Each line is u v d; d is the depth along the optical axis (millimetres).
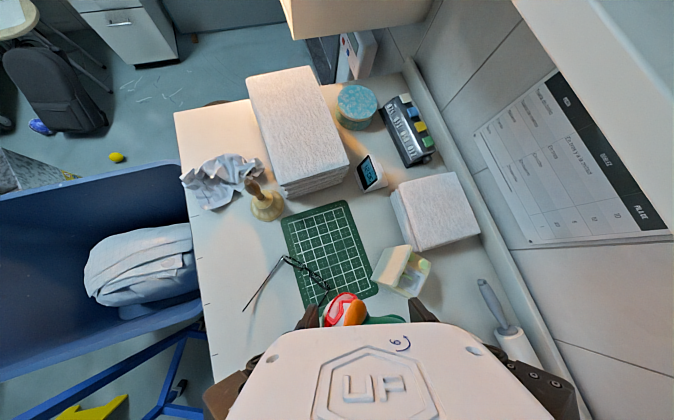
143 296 857
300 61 1761
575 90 96
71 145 1397
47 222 783
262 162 532
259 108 437
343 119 555
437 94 572
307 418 58
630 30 81
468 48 456
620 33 80
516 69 382
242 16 1708
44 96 1204
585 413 405
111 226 958
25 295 743
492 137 454
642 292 306
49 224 799
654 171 81
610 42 83
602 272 343
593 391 401
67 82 1207
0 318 673
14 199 629
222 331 428
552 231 392
